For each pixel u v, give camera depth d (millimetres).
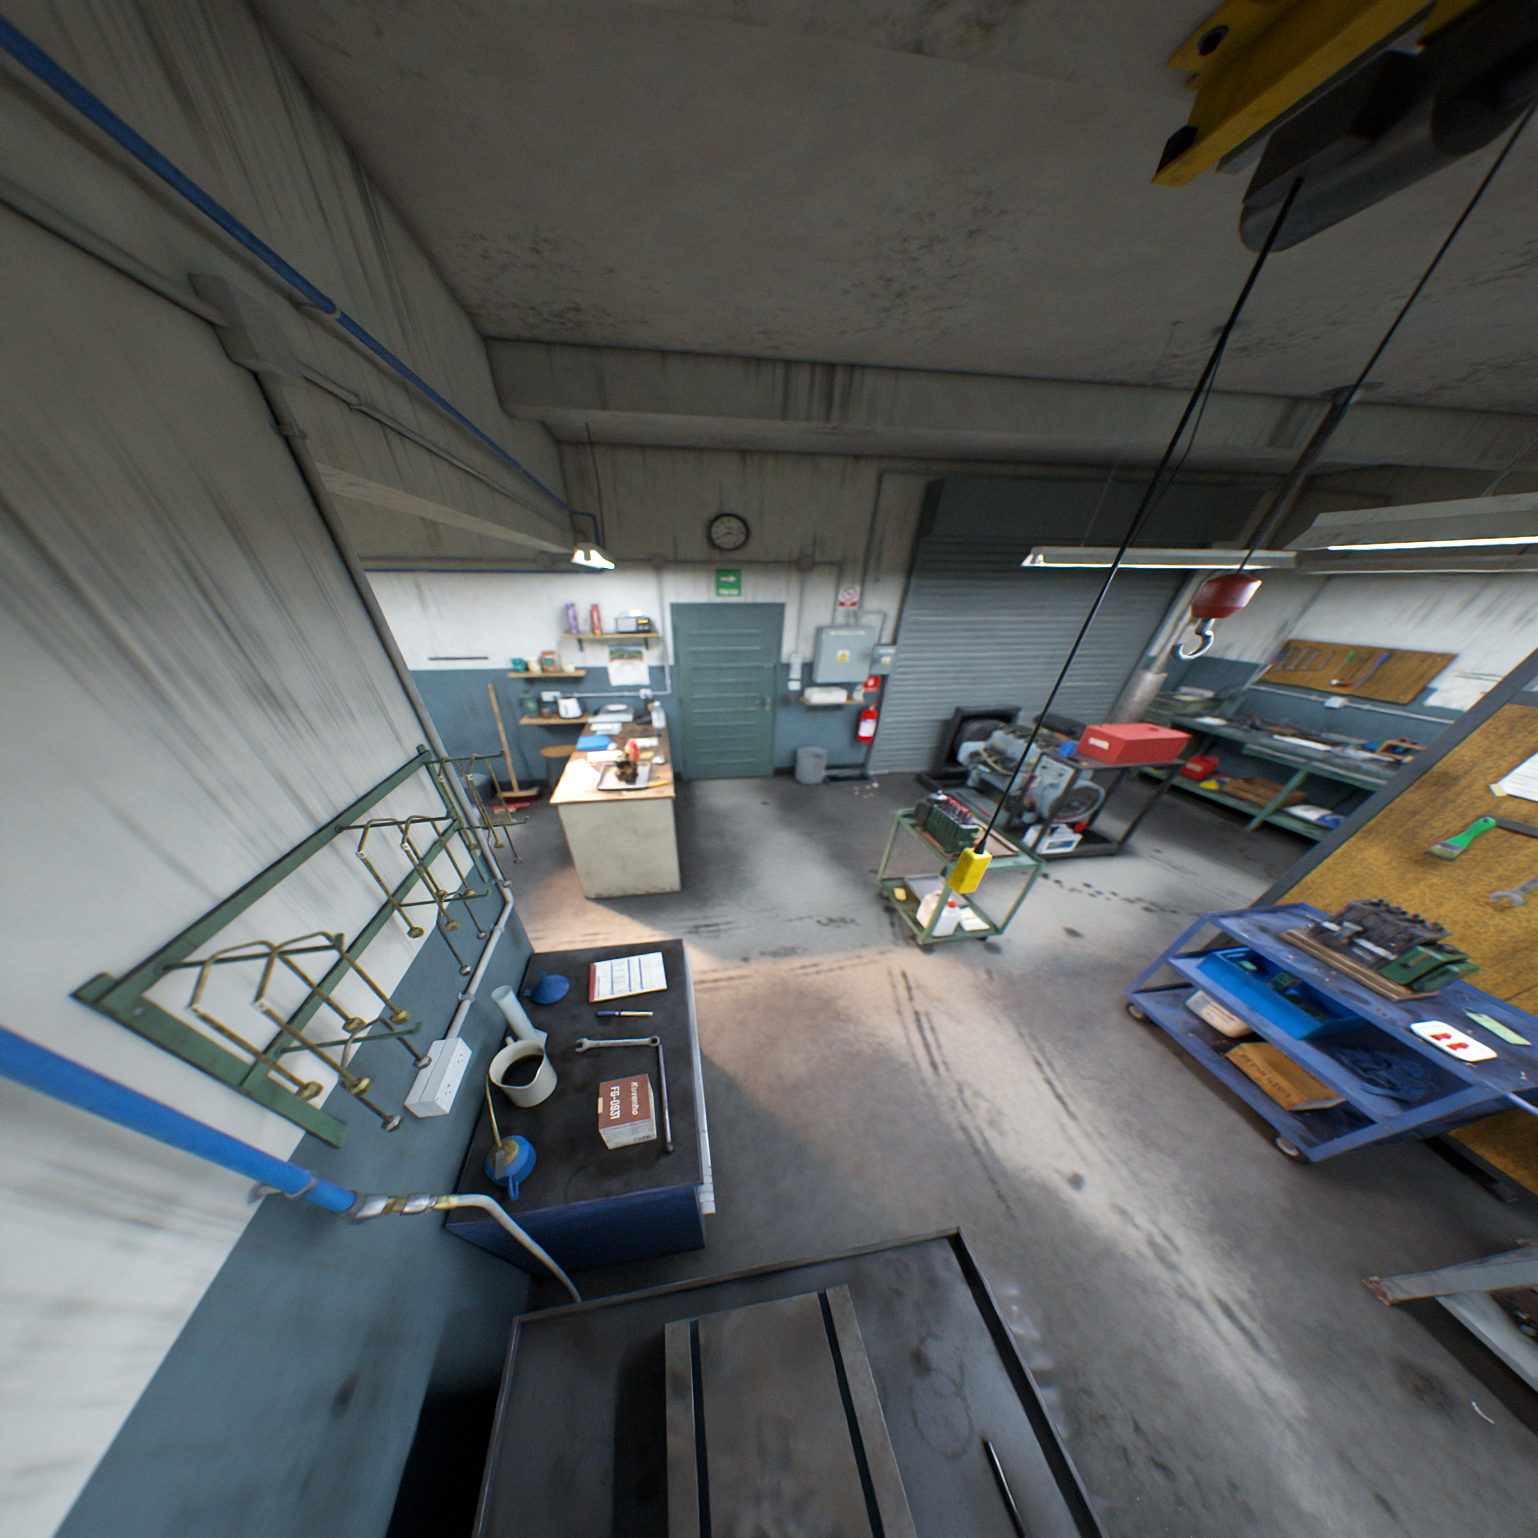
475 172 941
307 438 661
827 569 3450
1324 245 1129
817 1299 748
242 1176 491
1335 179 462
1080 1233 1379
